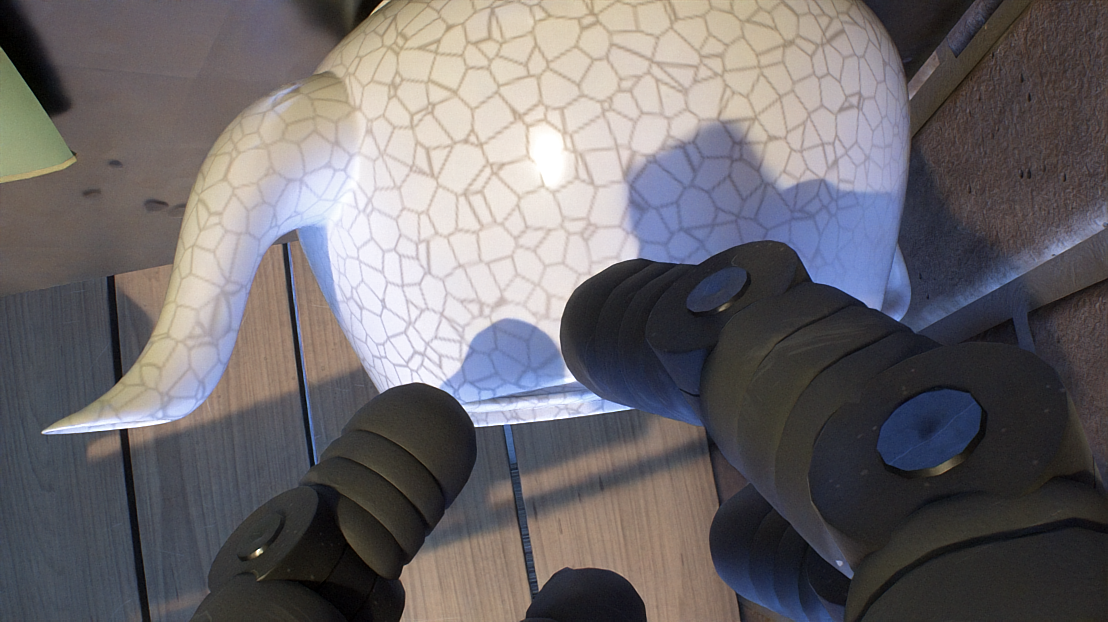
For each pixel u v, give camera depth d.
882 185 0.169
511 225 0.151
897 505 0.057
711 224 0.150
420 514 0.113
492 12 0.150
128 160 0.245
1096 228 0.211
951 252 0.289
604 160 0.147
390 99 0.156
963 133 0.267
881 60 0.168
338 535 0.106
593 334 0.107
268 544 0.104
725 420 0.082
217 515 0.784
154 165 0.251
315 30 0.200
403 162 0.156
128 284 0.823
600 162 0.147
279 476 0.790
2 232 0.275
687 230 0.150
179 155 0.248
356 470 0.111
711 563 0.771
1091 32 0.195
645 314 0.099
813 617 0.111
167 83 0.209
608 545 0.775
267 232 0.154
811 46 0.155
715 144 0.148
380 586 0.108
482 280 0.155
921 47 0.263
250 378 0.806
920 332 0.333
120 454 0.793
